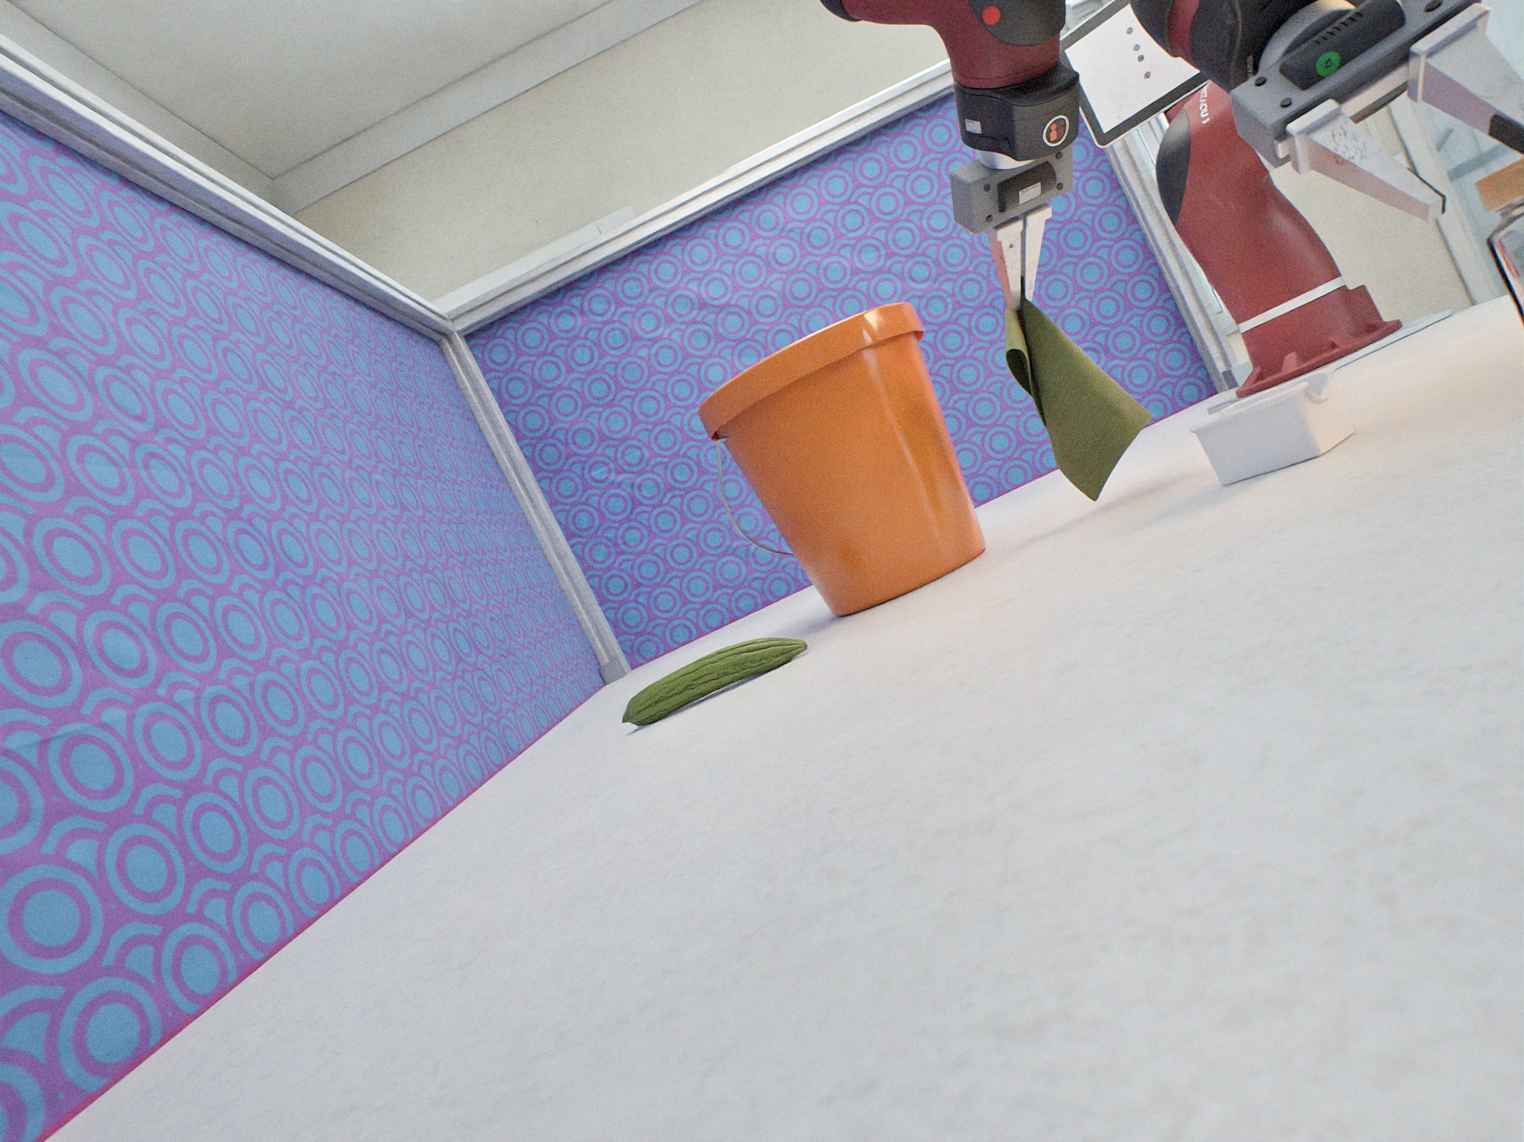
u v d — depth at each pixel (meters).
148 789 0.598
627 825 0.523
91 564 0.641
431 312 1.671
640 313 1.768
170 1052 0.499
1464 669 0.243
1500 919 0.155
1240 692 0.300
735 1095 0.210
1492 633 0.256
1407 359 0.927
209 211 1.041
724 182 1.712
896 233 1.742
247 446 0.916
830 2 0.746
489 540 1.493
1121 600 0.499
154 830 0.587
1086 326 1.741
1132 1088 0.155
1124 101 1.265
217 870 0.623
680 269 1.760
